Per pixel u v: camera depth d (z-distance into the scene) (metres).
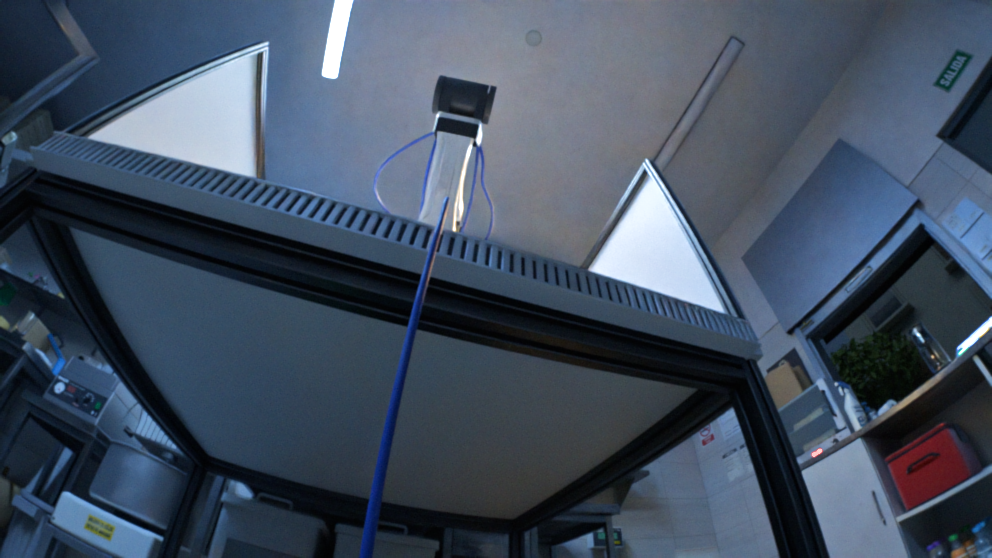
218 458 0.874
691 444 2.758
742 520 2.072
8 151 0.361
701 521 2.274
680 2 1.890
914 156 1.514
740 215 2.946
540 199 2.918
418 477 0.819
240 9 1.798
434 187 0.544
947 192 1.314
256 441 0.738
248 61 0.701
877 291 2.242
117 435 1.076
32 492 0.818
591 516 1.463
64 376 0.956
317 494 0.944
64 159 0.243
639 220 0.970
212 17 1.793
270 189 0.331
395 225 0.360
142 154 0.292
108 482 0.745
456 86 0.522
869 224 1.735
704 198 2.878
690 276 0.717
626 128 2.506
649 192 0.952
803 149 2.382
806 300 2.089
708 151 2.594
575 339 0.397
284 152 2.564
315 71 2.168
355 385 0.539
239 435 0.724
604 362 0.426
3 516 0.647
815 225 2.129
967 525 0.783
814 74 2.093
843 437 1.342
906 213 1.538
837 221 1.963
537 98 2.373
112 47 1.737
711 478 2.468
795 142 2.468
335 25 1.914
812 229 2.148
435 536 1.385
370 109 2.390
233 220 0.317
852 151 1.901
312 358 0.494
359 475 0.837
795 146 2.464
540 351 0.408
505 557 1.227
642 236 0.937
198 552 0.818
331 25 1.922
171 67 1.968
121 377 0.505
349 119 2.429
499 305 0.396
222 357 0.504
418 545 1.127
